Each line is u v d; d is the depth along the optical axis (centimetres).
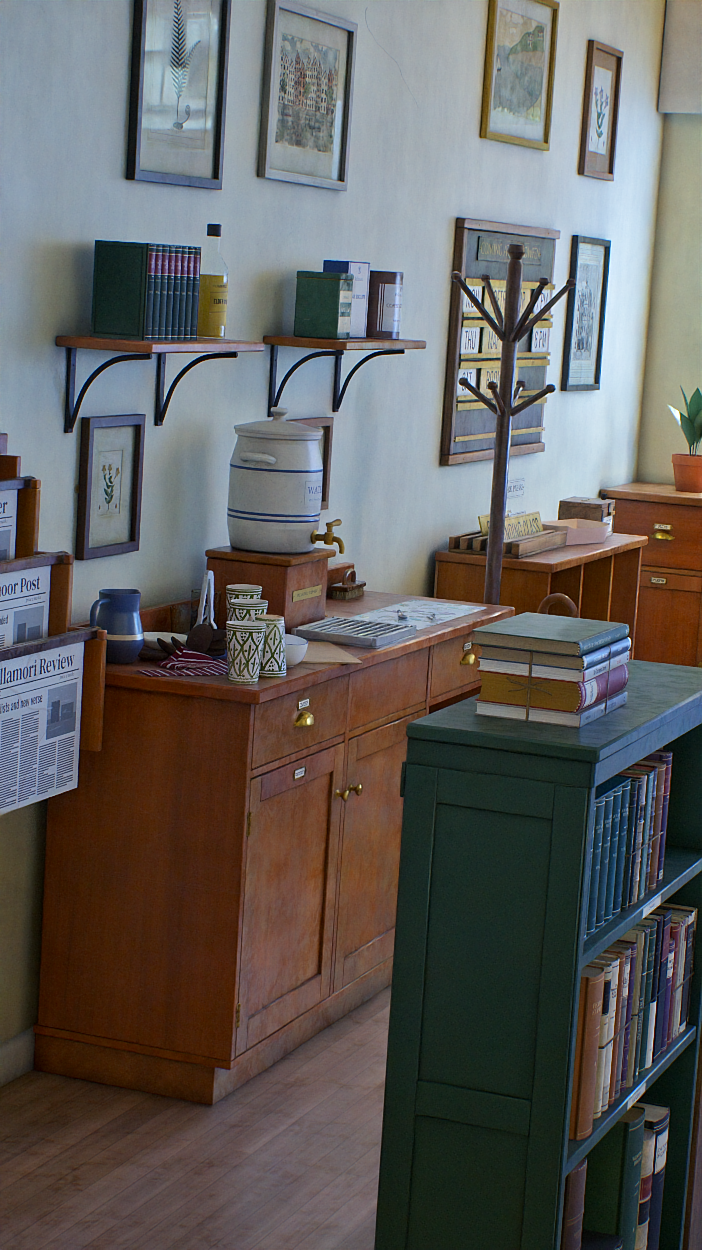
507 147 752.4
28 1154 475.4
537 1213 344.4
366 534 677.6
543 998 340.6
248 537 567.8
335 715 538.6
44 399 501.3
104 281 504.2
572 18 798.4
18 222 483.9
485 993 344.4
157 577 559.0
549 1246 344.3
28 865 516.8
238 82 570.1
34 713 461.7
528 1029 342.6
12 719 454.1
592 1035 354.5
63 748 474.1
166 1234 440.5
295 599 568.6
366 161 648.0
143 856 507.8
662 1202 420.4
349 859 556.4
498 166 746.6
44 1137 485.0
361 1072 536.3
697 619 882.2
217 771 499.3
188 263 517.4
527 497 809.6
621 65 848.2
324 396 638.9
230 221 574.3
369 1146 491.2
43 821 520.8
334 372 643.4
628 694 379.0
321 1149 487.8
